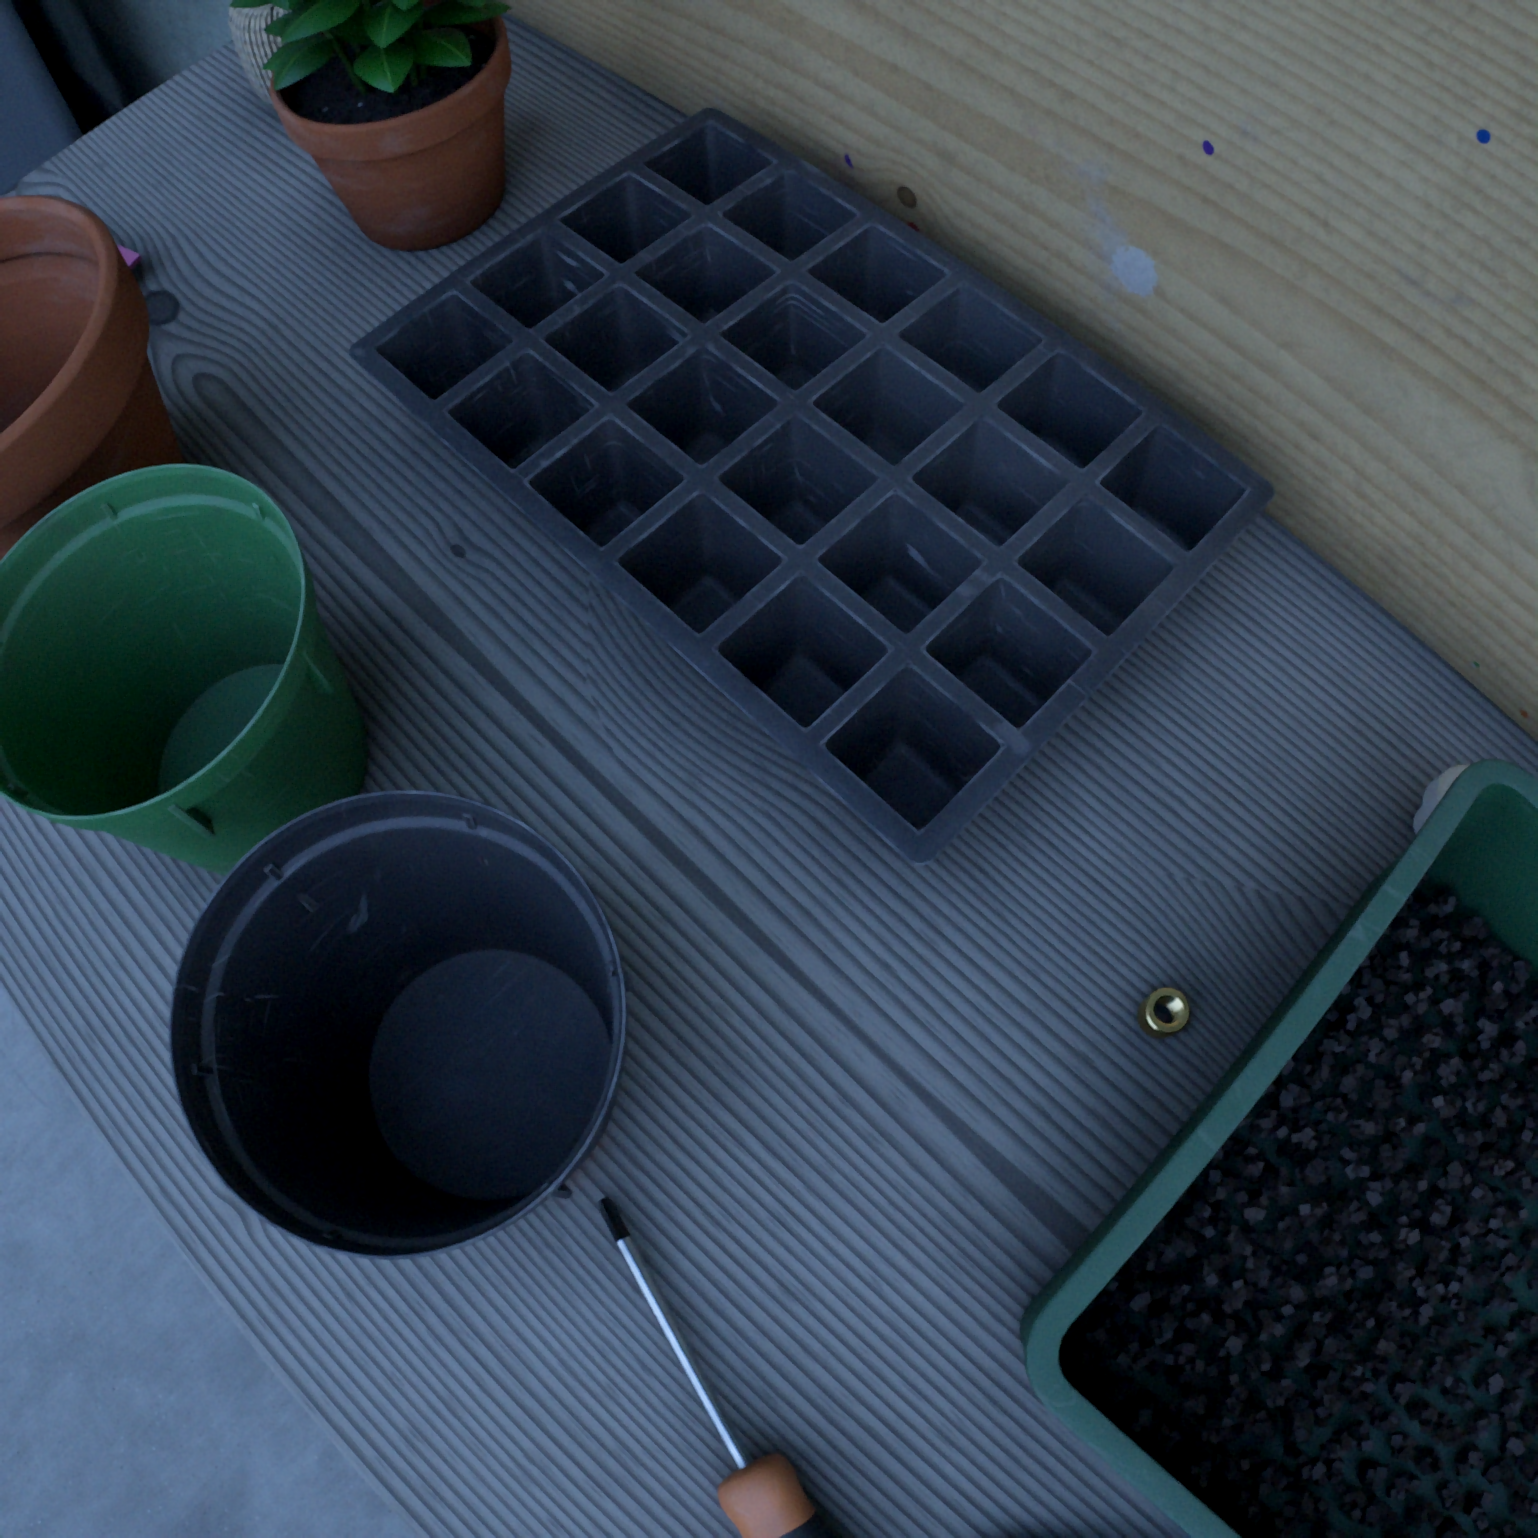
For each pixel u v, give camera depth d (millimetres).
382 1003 417
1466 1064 410
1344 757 461
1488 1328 371
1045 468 455
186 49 1279
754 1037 422
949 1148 407
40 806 344
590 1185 403
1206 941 434
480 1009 423
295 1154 334
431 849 356
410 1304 387
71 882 443
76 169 604
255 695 469
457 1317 385
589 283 506
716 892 442
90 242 397
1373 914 344
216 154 601
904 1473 366
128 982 428
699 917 438
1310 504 477
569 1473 366
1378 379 402
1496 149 302
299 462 516
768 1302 388
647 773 459
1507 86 285
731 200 506
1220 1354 361
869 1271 392
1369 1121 384
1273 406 454
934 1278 391
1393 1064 411
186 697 463
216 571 419
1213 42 349
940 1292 389
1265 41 334
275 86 448
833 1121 411
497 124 522
